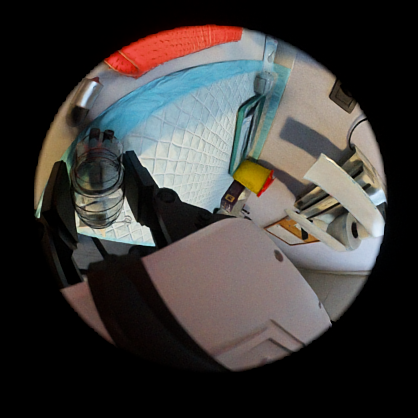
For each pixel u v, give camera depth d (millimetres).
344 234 288
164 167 148
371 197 204
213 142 223
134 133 85
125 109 63
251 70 152
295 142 373
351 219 295
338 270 821
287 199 666
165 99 87
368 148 147
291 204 674
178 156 160
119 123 67
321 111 212
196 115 137
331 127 224
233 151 345
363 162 168
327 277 1012
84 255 801
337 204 318
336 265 786
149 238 206
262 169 502
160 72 62
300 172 463
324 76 113
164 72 65
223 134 238
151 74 58
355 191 169
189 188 247
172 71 69
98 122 51
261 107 312
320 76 123
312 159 372
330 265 881
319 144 304
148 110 81
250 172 507
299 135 338
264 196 799
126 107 63
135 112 72
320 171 225
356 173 205
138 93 62
